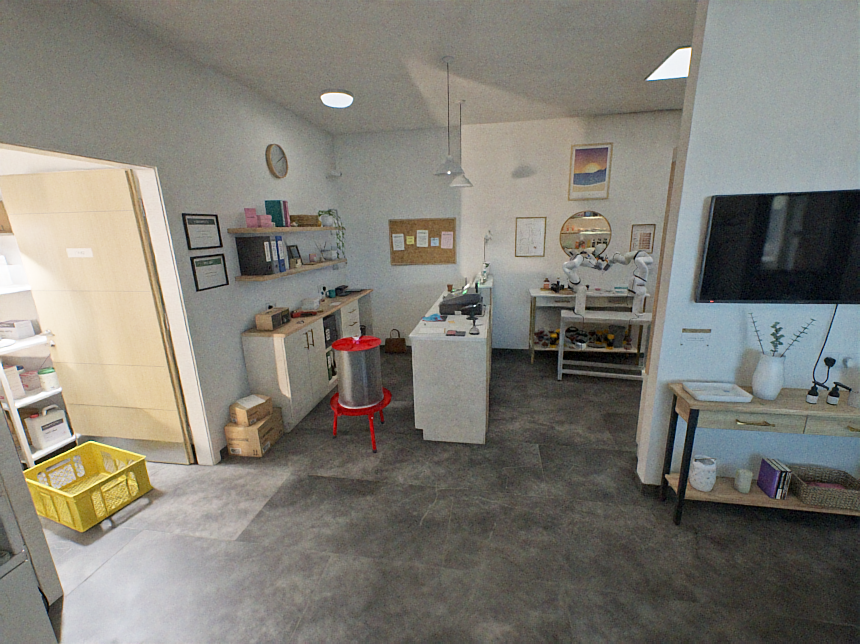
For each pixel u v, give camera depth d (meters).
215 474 2.692
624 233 4.434
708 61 1.794
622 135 4.189
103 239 2.434
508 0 1.991
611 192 4.349
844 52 1.705
